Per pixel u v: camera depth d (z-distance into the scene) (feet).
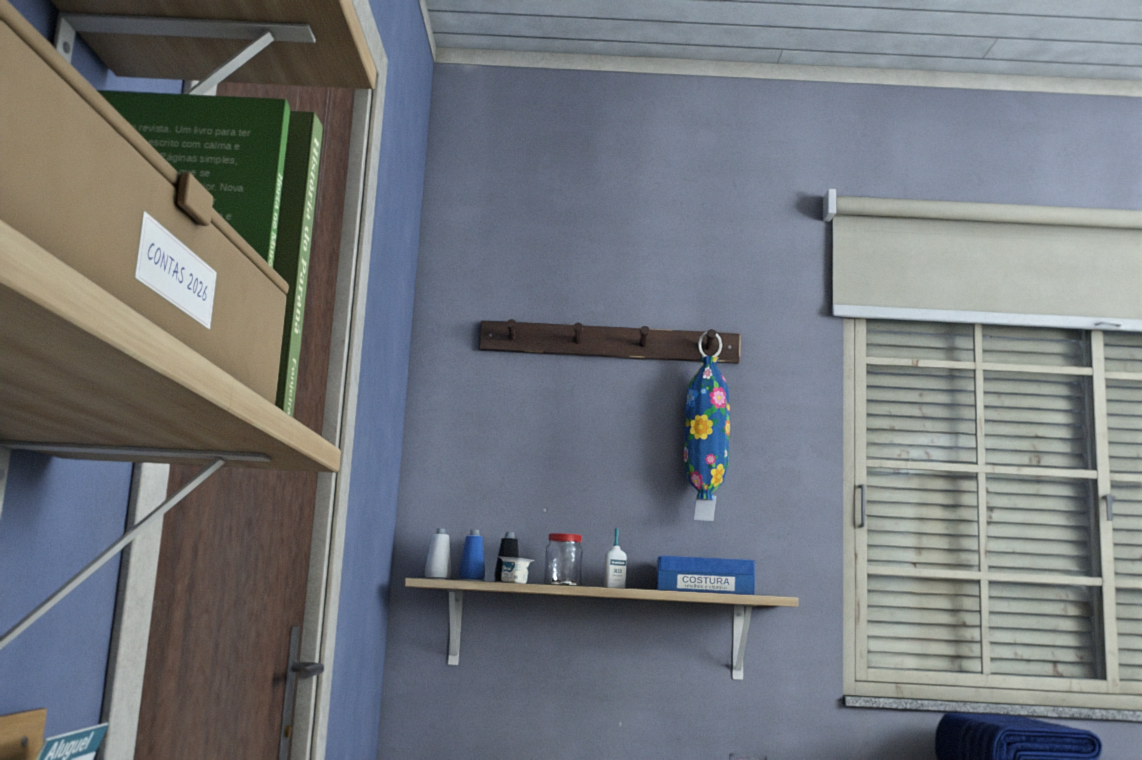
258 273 2.073
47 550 2.705
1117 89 8.751
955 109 8.726
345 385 6.051
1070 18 7.928
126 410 1.881
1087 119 8.713
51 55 1.297
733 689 7.829
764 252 8.482
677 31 8.384
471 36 8.616
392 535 7.931
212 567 4.216
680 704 7.807
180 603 3.887
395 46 7.077
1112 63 8.526
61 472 2.758
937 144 8.666
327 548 5.834
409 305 8.183
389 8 6.807
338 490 5.932
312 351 5.622
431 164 8.615
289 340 2.539
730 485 8.120
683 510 8.082
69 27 2.621
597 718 7.786
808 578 7.987
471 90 8.742
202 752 4.207
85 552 2.918
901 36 8.290
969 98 8.745
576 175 8.602
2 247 1.088
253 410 1.959
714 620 7.925
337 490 5.932
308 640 5.716
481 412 8.223
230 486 4.387
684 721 7.784
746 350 8.326
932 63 8.667
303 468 2.639
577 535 7.638
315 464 2.542
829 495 8.108
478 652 7.874
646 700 7.812
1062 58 8.490
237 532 4.510
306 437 2.355
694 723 7.782
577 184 8.587
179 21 2.582
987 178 8.610
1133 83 8.762
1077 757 6.435
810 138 8.672
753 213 8.545
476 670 7.849
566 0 8.032
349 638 6.542
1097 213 8.360
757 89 8.753
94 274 1.427
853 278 8.383
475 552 7.652
